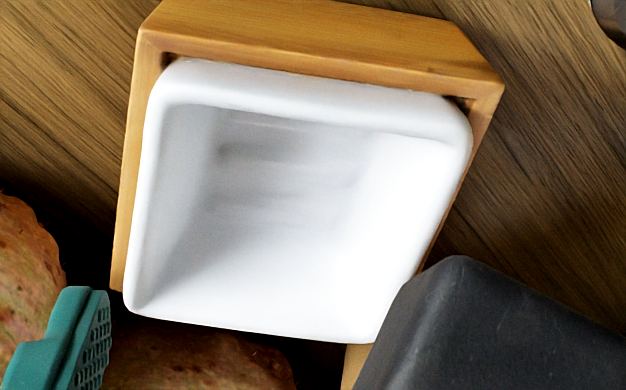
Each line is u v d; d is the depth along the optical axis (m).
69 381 0.253
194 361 0.440
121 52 0.371
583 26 0.356
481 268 0.121
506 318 0.120
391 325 0.132
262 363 0.459
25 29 0.364
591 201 0.421
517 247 0.444
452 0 0.349
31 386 0.250
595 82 0.374
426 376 0.118
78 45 0.369
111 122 0.397
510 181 0.414
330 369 0.519
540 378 0.119
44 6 0.357
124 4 0.355
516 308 0.120
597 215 0.427
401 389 0.118
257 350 0.463
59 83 0.383
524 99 0.381
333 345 0.503
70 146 0.407
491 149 0.401
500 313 0.120
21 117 0.396
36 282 0.382
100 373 0.286
